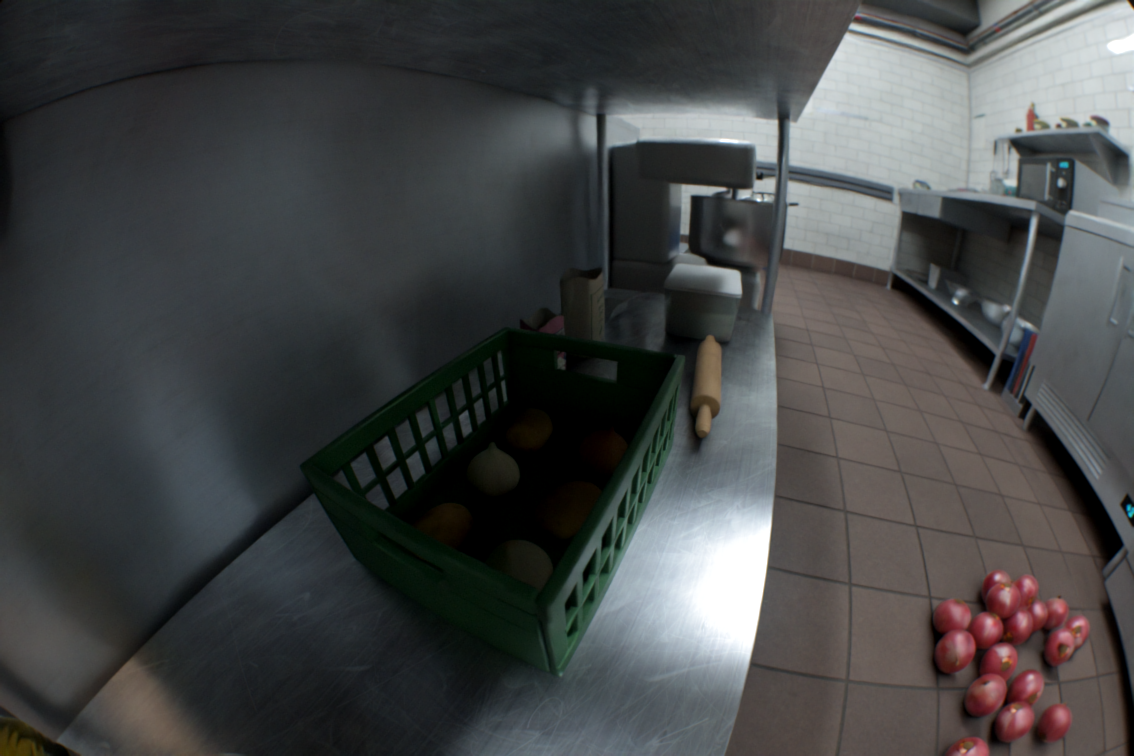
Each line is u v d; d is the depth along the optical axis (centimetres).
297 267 45.4
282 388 47.6
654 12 32.4
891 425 92.6
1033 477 60.2
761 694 40.4
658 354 52.7
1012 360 93.7
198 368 34.8
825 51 32.5
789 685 40.5
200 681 23.1
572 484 46.9
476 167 73.0
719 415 68.4
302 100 35.5
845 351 138.3
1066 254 47.5
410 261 65.1
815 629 47.6
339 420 58.6
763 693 40.4
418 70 50.3
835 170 231.1
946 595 44.2
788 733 34.0
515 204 89.1
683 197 306.3
